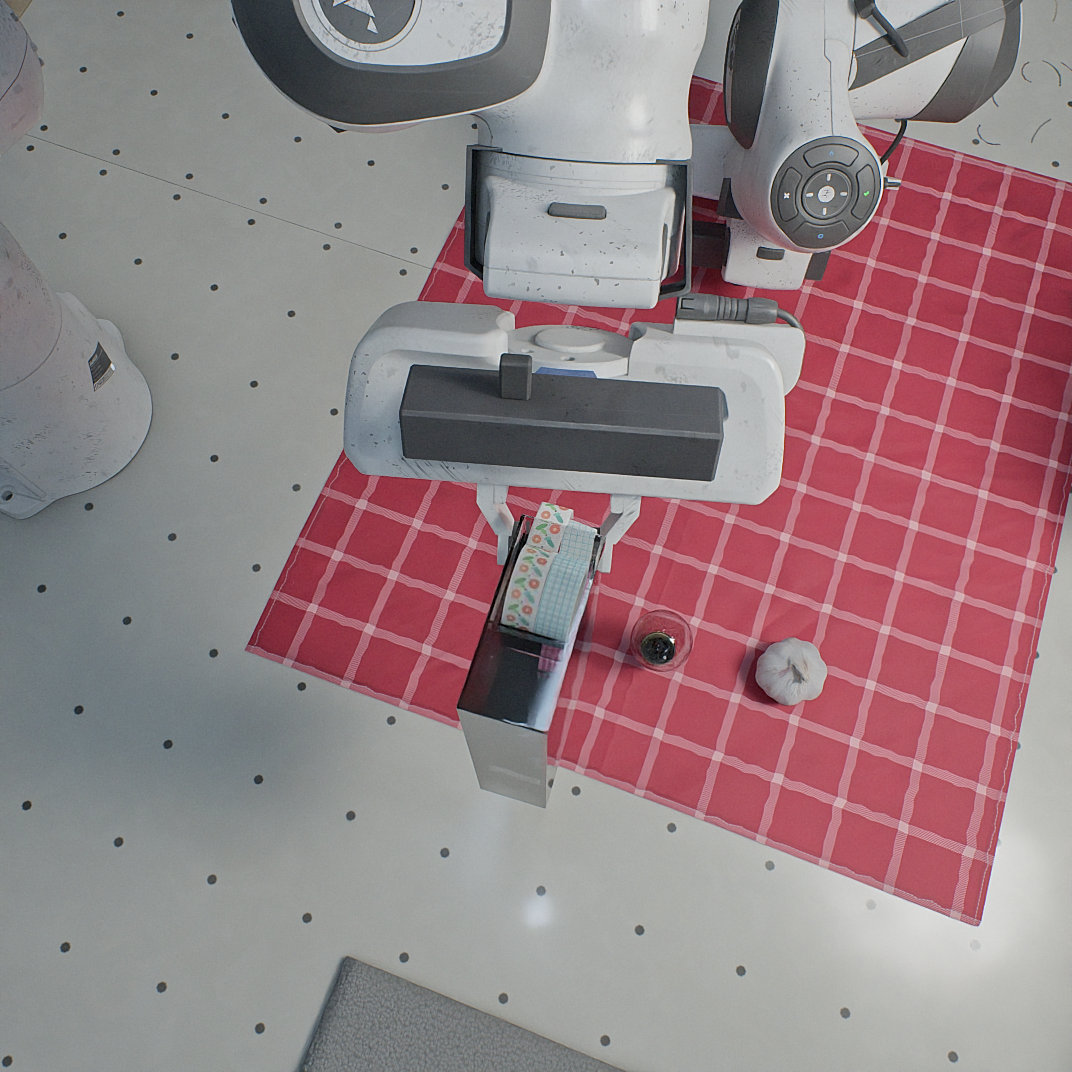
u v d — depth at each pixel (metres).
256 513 0.855
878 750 0.791
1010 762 0.789
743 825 0.771
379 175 0.975
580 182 0.395
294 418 0.886
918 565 0.844
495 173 0.411
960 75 0.667
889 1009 0.730
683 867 0.761
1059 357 0.912
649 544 0.848
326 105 0.374
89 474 0.849
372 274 0.937
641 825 0.771
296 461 0.872
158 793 0.776
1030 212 0.965
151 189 0.967
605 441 0.399
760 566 0.842
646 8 0.373
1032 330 0.922
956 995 0.733
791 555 0.845
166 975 0.733
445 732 0.793
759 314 0.451
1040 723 0.801
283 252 0.944
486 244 0.371
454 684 0.805
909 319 0.925
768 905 0.752
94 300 0.924
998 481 0.870
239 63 1.020
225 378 0.898
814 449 0.879
